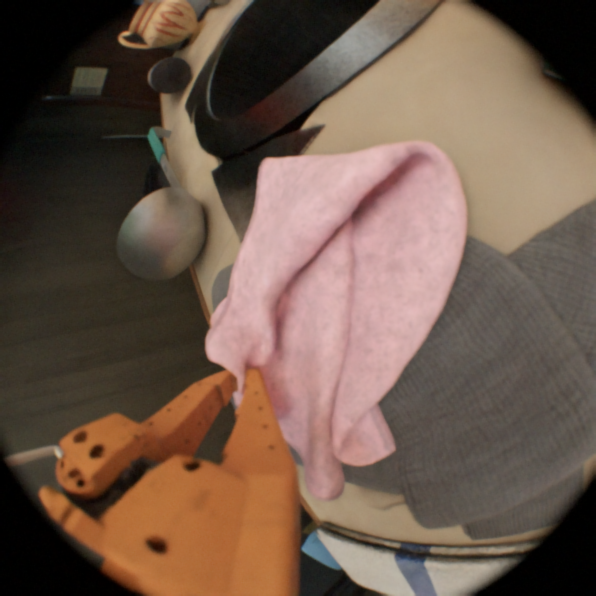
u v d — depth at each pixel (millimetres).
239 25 133
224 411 1043
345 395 69
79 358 684
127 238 129
